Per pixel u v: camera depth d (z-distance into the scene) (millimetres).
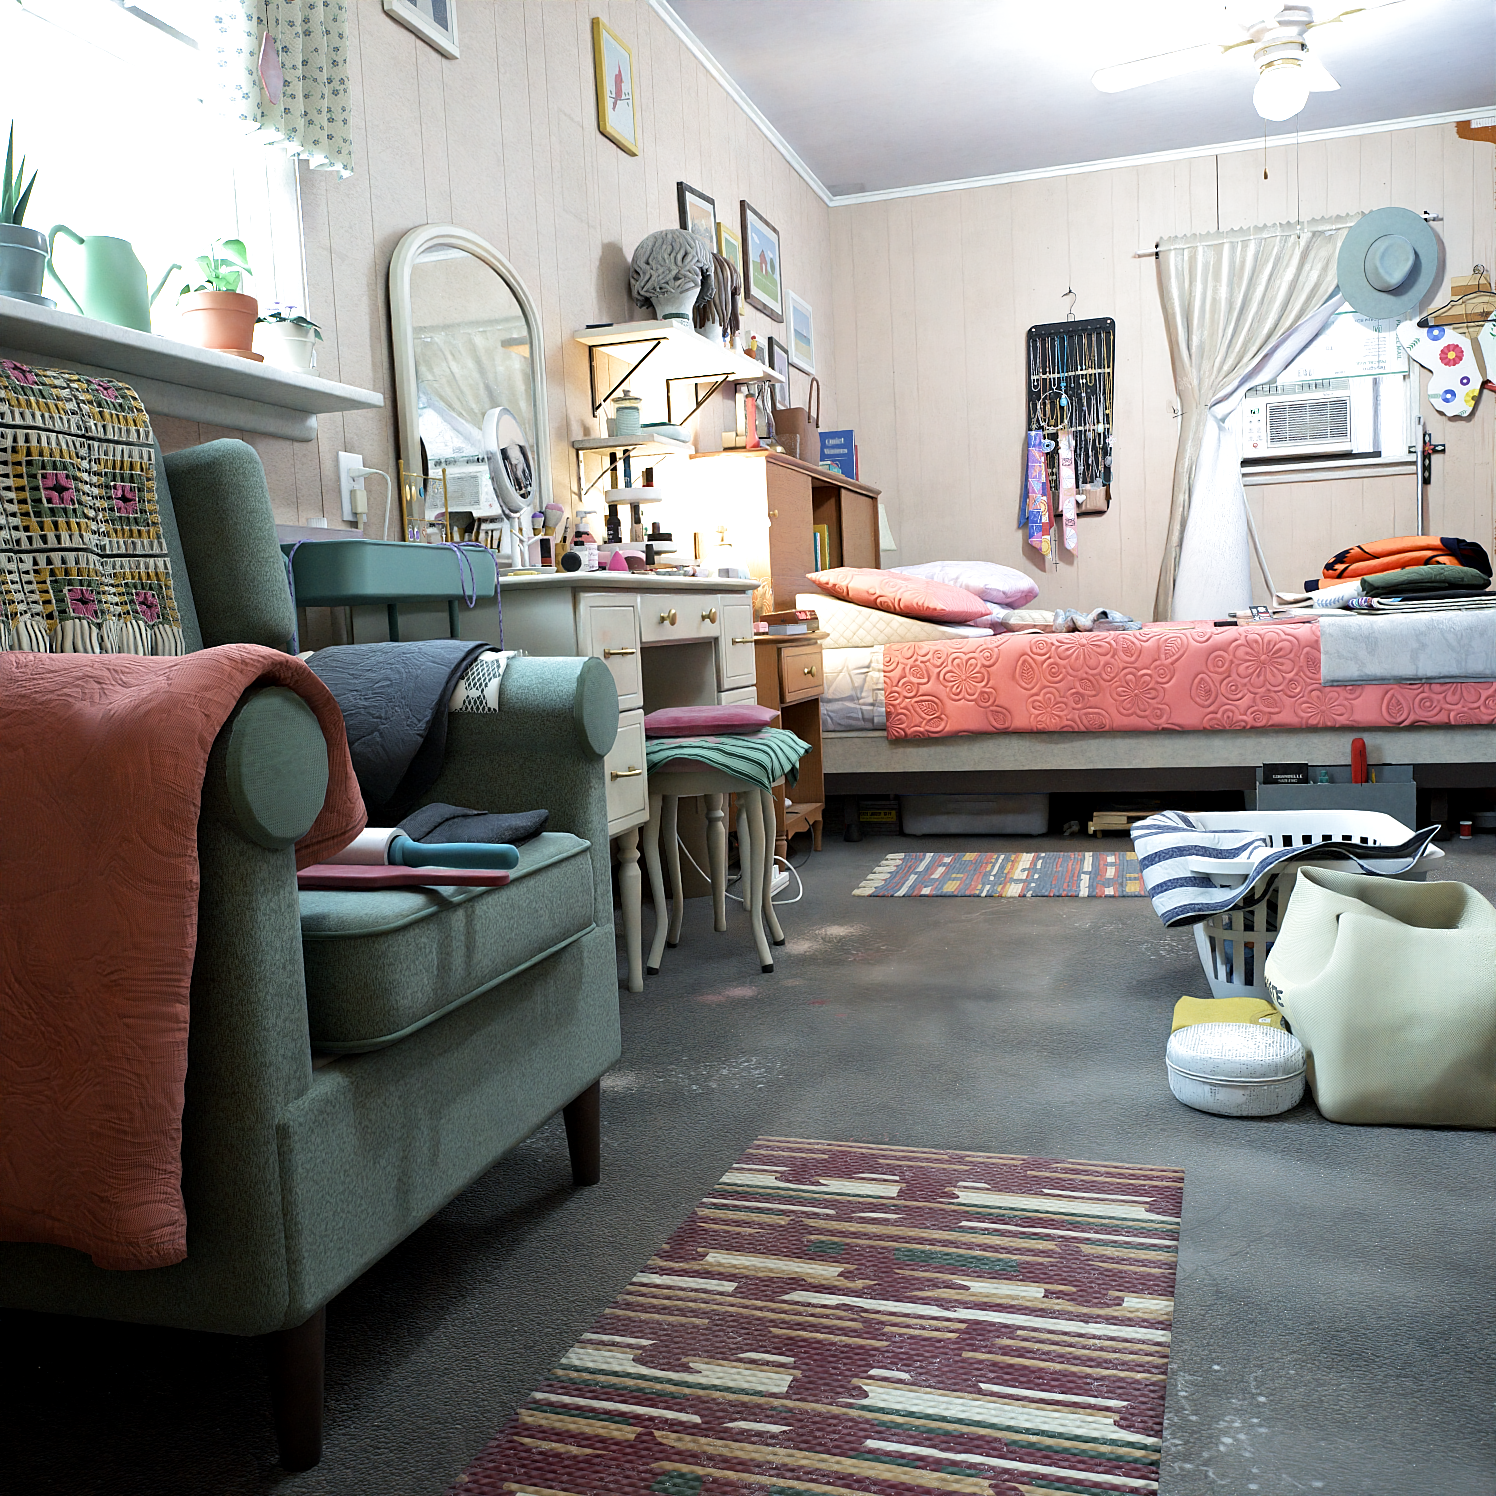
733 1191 1634
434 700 1618
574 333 3339
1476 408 5242
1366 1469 1066
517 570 2418
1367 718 3646
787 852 4024
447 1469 1123
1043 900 3192
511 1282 1441
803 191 5468
